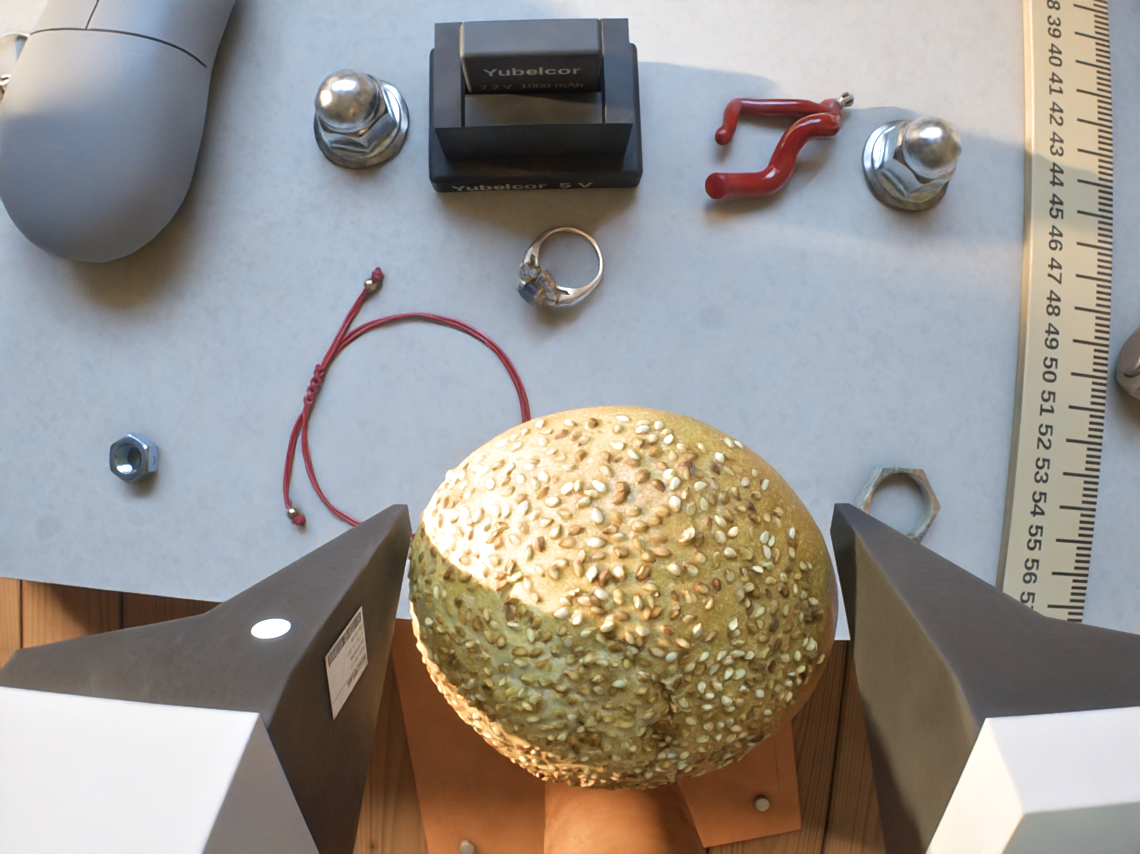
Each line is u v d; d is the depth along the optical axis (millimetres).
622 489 116
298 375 226
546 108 191
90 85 187
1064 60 224
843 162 228
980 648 86
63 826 66
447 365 227
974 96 228
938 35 228
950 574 105
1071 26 224
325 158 226
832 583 131
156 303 226
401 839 969
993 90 228
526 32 172
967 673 81
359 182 226
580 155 214
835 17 228
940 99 228
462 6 226
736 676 119
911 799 91
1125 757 67
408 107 226
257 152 226
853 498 229
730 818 962
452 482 129
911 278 228
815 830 976
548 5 226
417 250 227
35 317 225
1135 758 67
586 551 114
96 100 187
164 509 226
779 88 228
